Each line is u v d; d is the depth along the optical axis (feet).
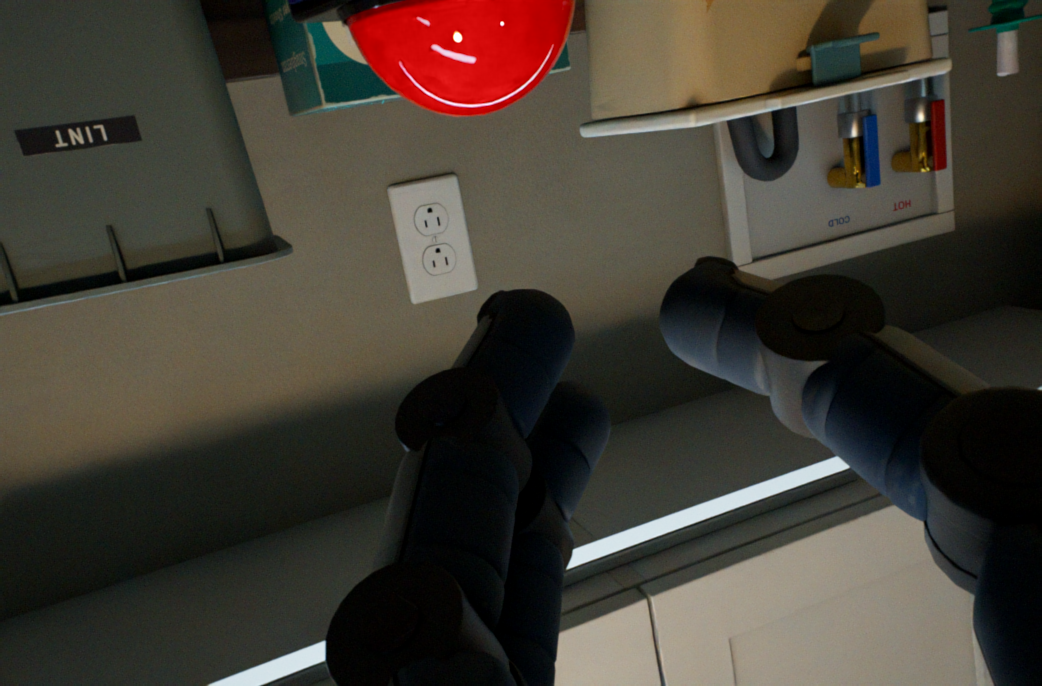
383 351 2.933
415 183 2.863
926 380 0.404
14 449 2.585
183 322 2.690
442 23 0.989
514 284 3.066
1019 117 3.781
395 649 0.350
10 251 1.509
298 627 2.307
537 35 1.033
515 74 1.053
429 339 2.985
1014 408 0.378
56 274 1.534
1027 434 0.369
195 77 1.566
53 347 2.576
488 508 0.403
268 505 2.877
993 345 3.471
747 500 2.468
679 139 3.211
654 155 3.184
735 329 0.473
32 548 2.647
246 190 1.623
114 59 1.522
